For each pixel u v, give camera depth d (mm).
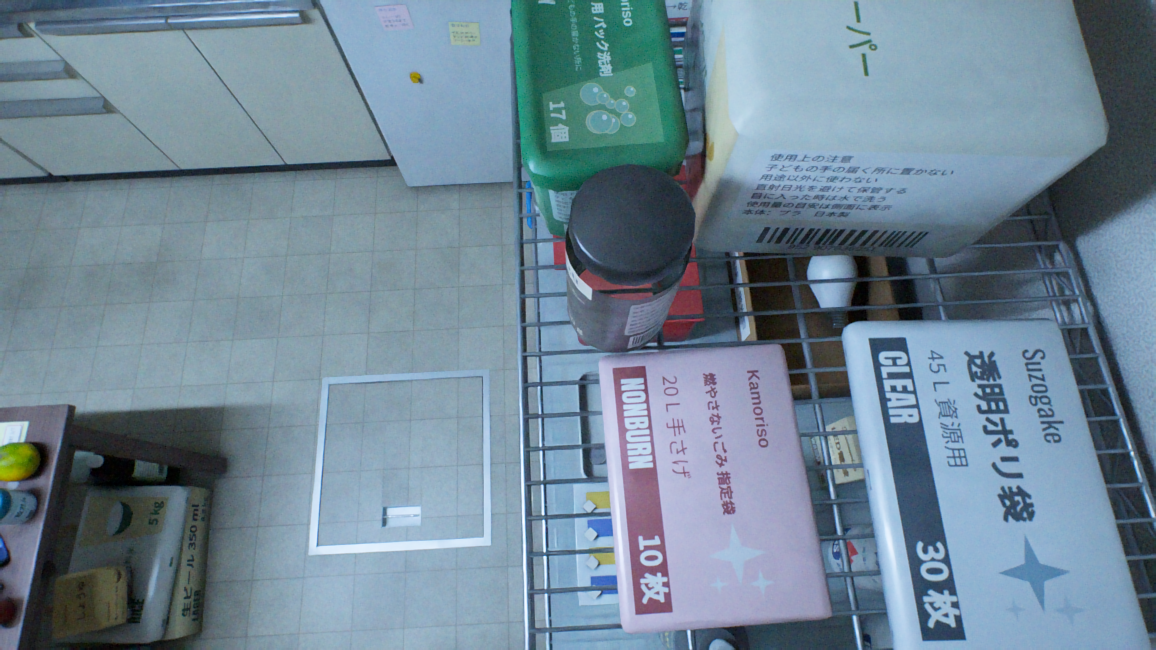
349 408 2012
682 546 417
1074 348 519
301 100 1906
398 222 2231
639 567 413
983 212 414
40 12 1527
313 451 1968
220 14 1566
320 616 1813
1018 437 430
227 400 2023
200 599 1812
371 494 1924
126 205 2260
